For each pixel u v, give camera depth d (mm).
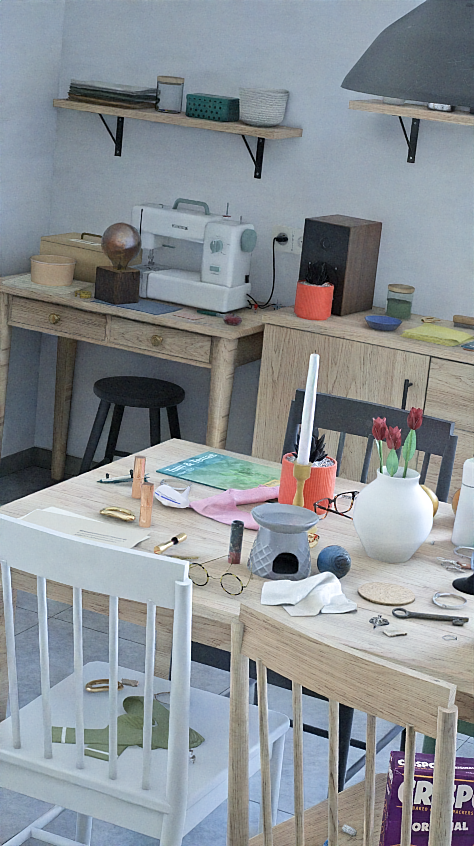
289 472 3334
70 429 5954
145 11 5513
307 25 5263
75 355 5828
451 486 4820
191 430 5728
